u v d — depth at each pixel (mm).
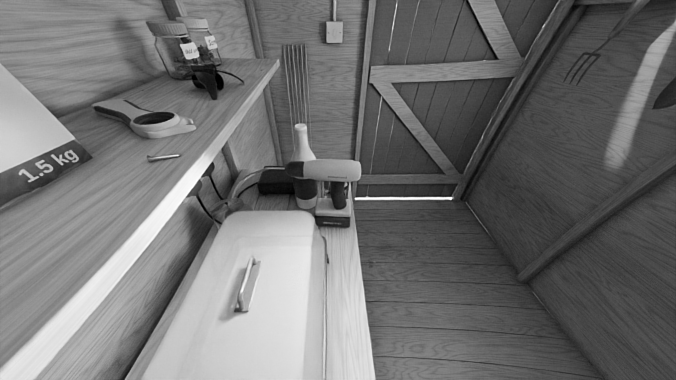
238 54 1015
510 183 1515
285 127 1561
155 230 194
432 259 1544
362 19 1182
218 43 839
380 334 1211
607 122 1061
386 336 1205
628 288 1018
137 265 488
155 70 541
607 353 1106
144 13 526
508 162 1530
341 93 1412
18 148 207
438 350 1166
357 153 1655
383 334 1211
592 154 1104
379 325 1242
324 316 435
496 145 1615
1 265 161
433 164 1763
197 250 687
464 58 1303
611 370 1103
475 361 1140
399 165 1771
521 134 1440
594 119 1102
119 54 460
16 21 338
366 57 1257
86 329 406
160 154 262
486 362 1140
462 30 1222
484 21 1190
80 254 164
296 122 1537
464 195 1932
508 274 1472
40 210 197
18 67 333
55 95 364
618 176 1026
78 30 400
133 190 214
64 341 139
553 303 1290
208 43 551
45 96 354
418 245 1629
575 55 1190
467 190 1892
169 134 296
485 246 1626
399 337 1202
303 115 1505
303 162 575
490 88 1406
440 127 1564
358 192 1957
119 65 458
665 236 925
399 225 1772
